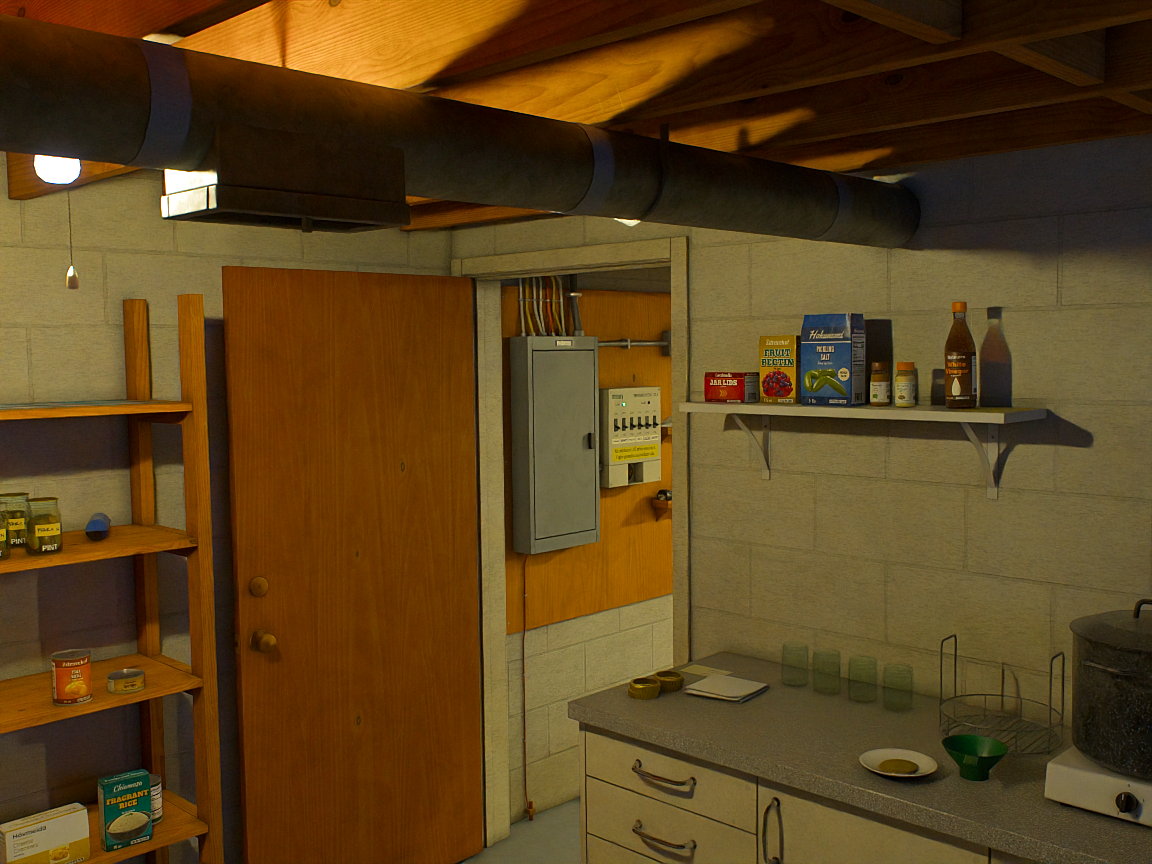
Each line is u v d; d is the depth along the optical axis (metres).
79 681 2.673
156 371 3.146
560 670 4.346
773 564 3.025
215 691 2.898
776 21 1.714
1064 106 2.212
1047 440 2.494
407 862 3.714
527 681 4.223
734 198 2.158
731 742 2.423
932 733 2.464
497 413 3.963
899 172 2.700
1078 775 2.043
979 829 2.001
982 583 2.620
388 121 1.579
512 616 4.137
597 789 2.720
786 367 2.808
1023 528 2.544
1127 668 1.970
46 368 2.935
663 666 4.790
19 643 2.918
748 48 1.753
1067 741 2.404
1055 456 2.484
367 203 1.559
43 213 2.913
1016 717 2.532
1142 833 1.949
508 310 4.056
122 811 2.764
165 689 2.803
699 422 3.170
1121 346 2.374
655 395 4.522
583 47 1.483
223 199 1.407
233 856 3.384
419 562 3.693
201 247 3.225
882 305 2.753
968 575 2.643
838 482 2.870
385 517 3.588
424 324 3.664
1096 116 2.172
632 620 4.634
